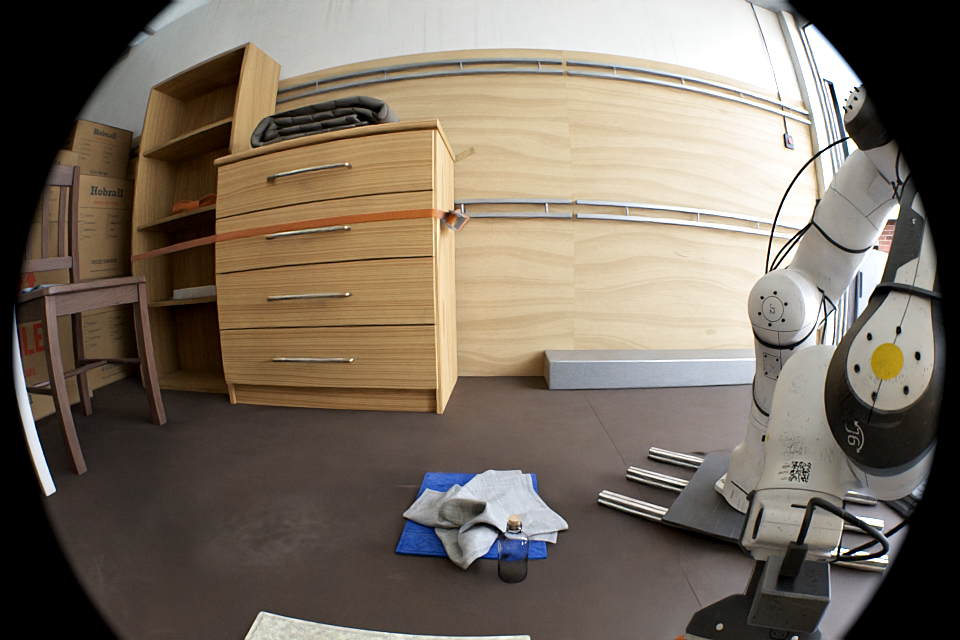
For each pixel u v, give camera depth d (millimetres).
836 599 308
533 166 1426
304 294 1078
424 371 1135
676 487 687
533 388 1408
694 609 390
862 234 359
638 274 1478
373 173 1039
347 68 1374
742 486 555
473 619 423
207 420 1054
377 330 1121
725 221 1409
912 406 118
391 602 449
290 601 424
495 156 1427
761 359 517
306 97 1406
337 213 1065
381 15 1317
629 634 373
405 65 1339
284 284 1112
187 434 935
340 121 1014
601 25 1279
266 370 1165
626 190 1420
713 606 239
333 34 1342
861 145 282
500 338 1555
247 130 1226
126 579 362
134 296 881
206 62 1085
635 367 1349
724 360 1324
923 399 113
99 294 726
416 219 1058
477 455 902
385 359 1135
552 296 1514
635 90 1332
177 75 1095
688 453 842
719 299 1472
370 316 1115
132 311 1558
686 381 1347
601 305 1509
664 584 451
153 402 961
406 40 1343
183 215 1229
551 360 1368
